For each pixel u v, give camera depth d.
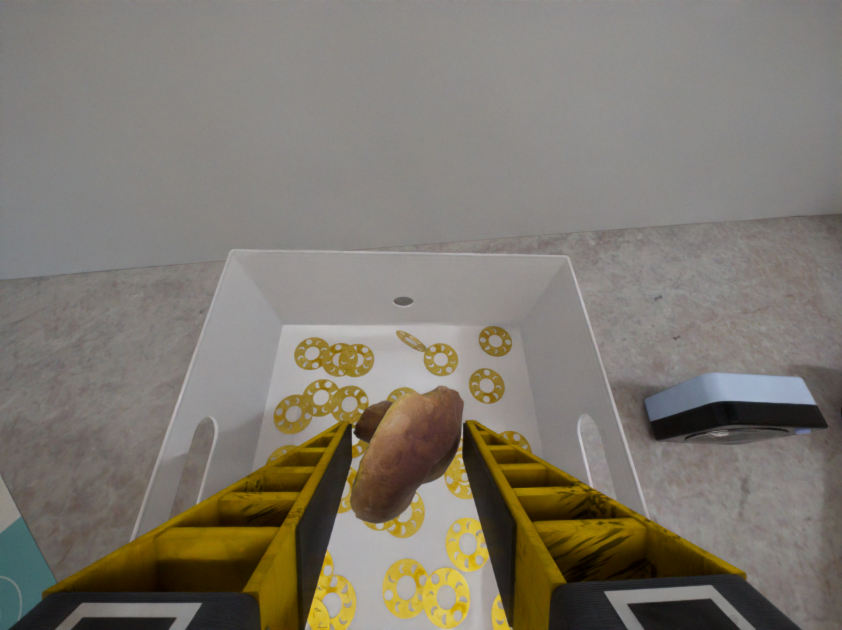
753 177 0.385
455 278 0.270
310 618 0.222
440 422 0.113
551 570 0.054
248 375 0.261
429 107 0.261
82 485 0.257
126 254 0.345
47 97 0.214
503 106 0.269
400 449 0.100
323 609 0.224
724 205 0.424
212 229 0.334
